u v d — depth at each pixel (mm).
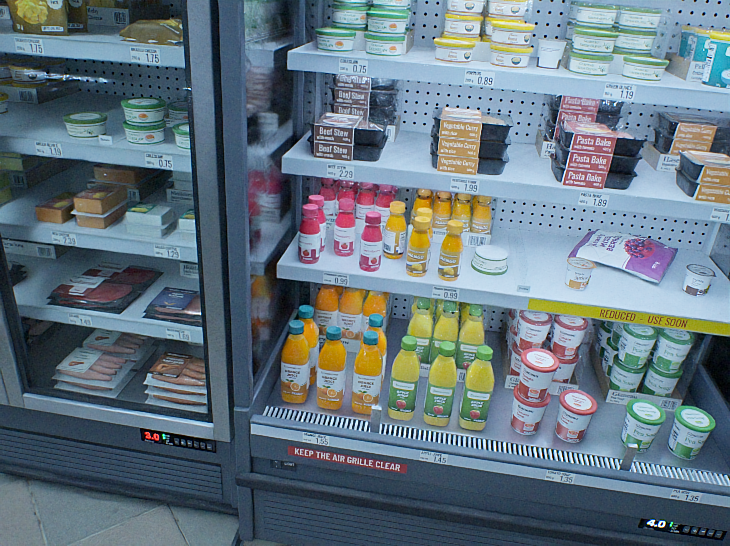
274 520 1632
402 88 1727
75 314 1596
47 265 1821
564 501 1436
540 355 1521
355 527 1599
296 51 1394
